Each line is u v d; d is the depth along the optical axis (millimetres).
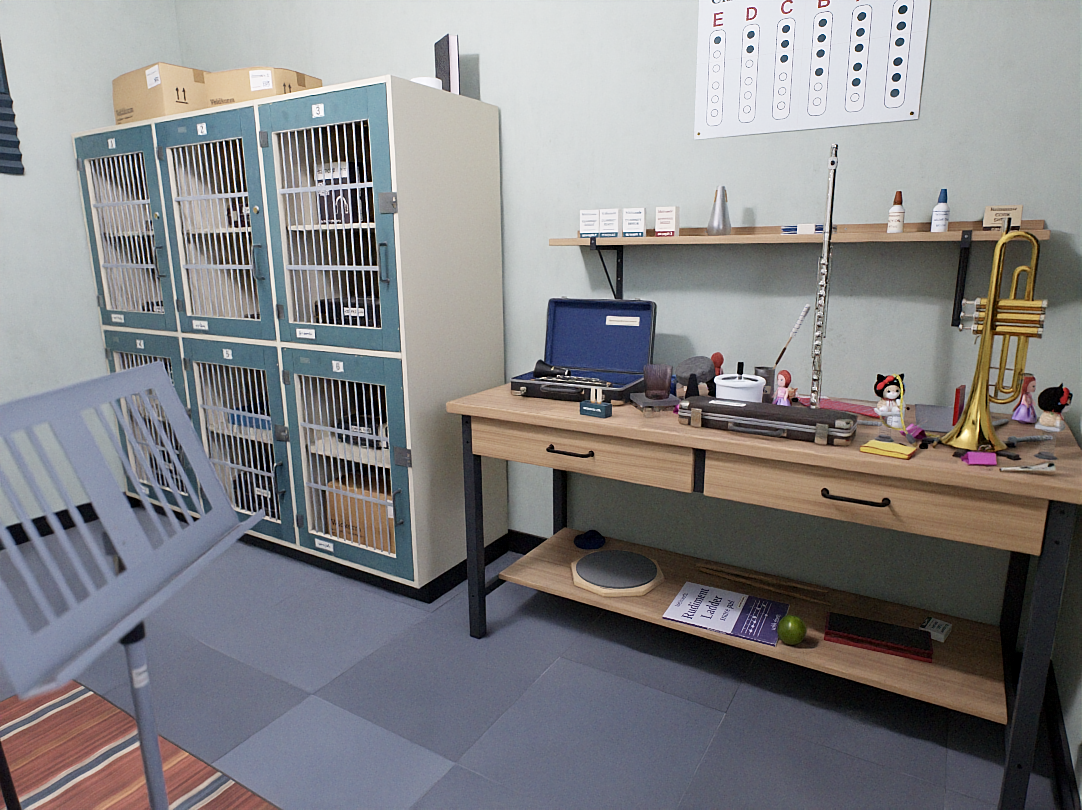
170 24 3172
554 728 1736
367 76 2674
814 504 1503
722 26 1965
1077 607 1621
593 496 2509
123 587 951
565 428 1778
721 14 1960
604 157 2232
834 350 1982
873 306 1907
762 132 1965
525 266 2469
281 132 2213
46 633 819
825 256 1661
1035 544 1302
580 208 2312
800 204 1954
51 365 2902
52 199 2840
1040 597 1323
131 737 1711
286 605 2350
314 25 2764
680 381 1944
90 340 3022
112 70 2983
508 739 1699
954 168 1749
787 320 2034
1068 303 1682
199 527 1142
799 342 2029
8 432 862
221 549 1095
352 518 2527
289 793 1537
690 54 2030
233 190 2843
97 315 3036
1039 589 1322
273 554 2745
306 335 2328
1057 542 1290
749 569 2193
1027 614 1858
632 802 1503
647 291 2245
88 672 1985
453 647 2093
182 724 1764
